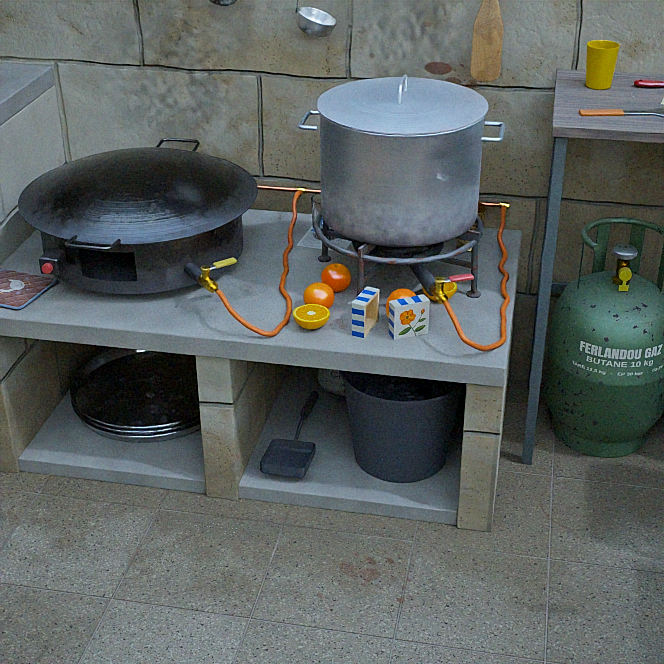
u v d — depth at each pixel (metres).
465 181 2.369
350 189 2.358
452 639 2.242
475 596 2.347
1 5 2.815
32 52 2.863
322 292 2.439
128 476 2.665
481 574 2.405
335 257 2.711
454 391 2.493
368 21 2.651
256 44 2.734
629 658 2.198
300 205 2.933
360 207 2.363
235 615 2.302
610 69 2.455
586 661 2.192
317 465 2.676
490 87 2.674
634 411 2.663
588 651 2.214
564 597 2.345
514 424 2.892
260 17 2.698
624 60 2.581
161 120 2.888
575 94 2.454
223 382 2.455
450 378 2.310
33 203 2.526
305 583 2.383
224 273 2.639
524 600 2.337
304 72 2.746
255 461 2.691
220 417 2.507
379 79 2.537
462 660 2.194
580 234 2.820
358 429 2.581
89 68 2.854
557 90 2.479
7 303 2.492
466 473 2.451
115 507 2.605
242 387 2.557
